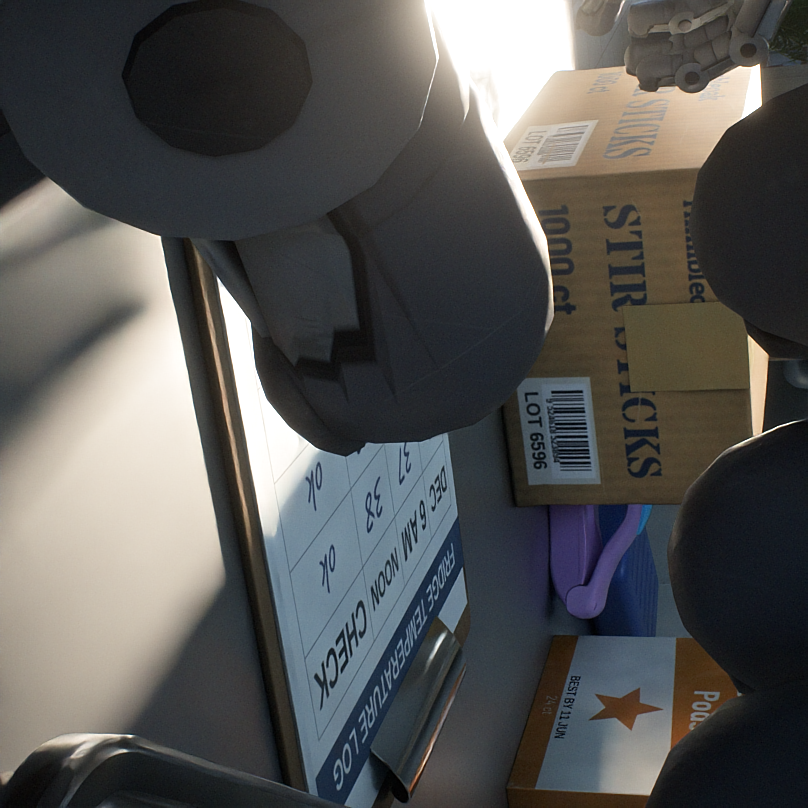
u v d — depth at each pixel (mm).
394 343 73
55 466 334
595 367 746
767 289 80
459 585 662
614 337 736
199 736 404
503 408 771
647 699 815
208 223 64
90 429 350
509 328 76
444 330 73
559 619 914
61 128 59
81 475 346
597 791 745
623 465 767
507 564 777
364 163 63
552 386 758
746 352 721
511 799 761
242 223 65
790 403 1683
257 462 438
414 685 573
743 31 621
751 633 72
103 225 359
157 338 386
